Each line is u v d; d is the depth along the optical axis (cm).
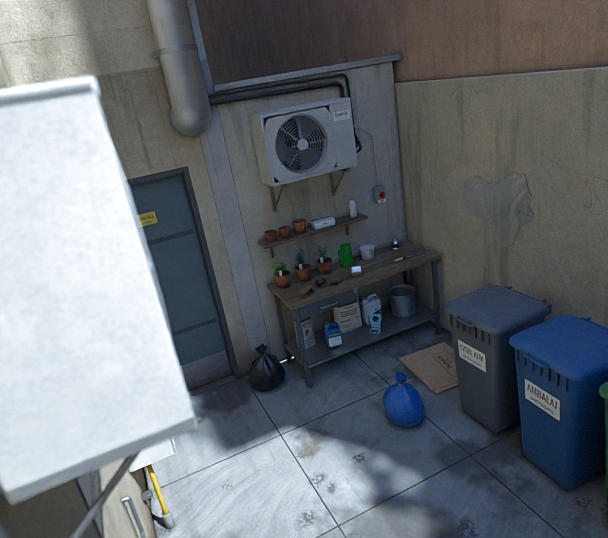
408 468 340.7
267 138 383.1
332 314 501.8
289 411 418.6
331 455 363.7
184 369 459.9
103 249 68.8
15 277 65.2
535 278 367.4
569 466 293.1
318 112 394.4
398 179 487.6
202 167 404.5
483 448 347.0
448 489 319.3
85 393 73.7
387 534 296.4
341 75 427.6
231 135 406.6
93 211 66.8
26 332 67.7
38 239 65.0
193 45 346.4
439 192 441.7
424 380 424.6
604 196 297.1
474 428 365.8
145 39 360.5
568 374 263.2
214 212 419.7
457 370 369.1
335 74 425.5
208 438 403.1
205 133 397.4
